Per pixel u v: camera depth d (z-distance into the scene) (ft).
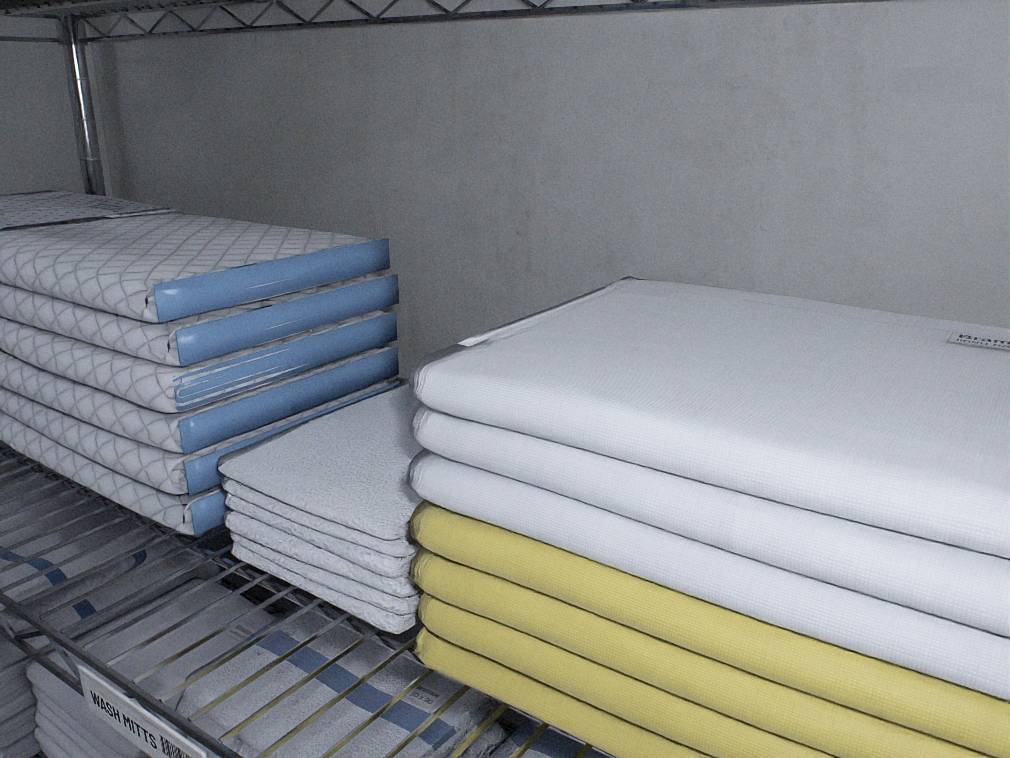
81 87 3.499
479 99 2.577
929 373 1.191
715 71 2.142
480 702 2.254
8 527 3.242
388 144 2.835
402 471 1.675
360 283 2.122
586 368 1.217
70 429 2.024
